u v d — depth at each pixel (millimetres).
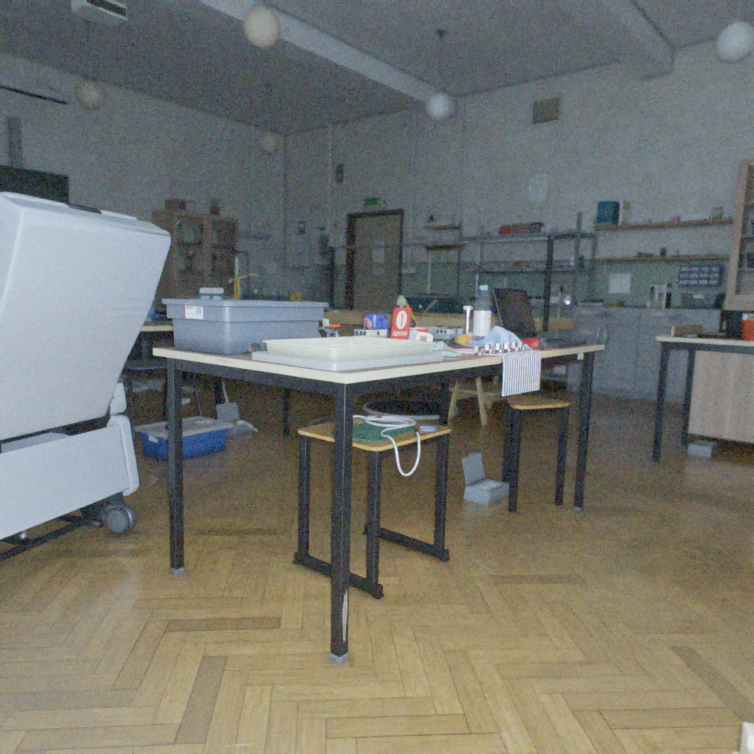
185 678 1439
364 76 6197
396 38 5806
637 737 1287
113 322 1964
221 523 2408
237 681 1433
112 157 7378
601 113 6342
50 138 6837
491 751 1234
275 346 1589
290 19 5386
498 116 7076
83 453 2080
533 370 2067
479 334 2362
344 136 8591
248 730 1274
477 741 1260
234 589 1875
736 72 5565
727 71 5609
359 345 1574
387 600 1831
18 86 6228
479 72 6613
